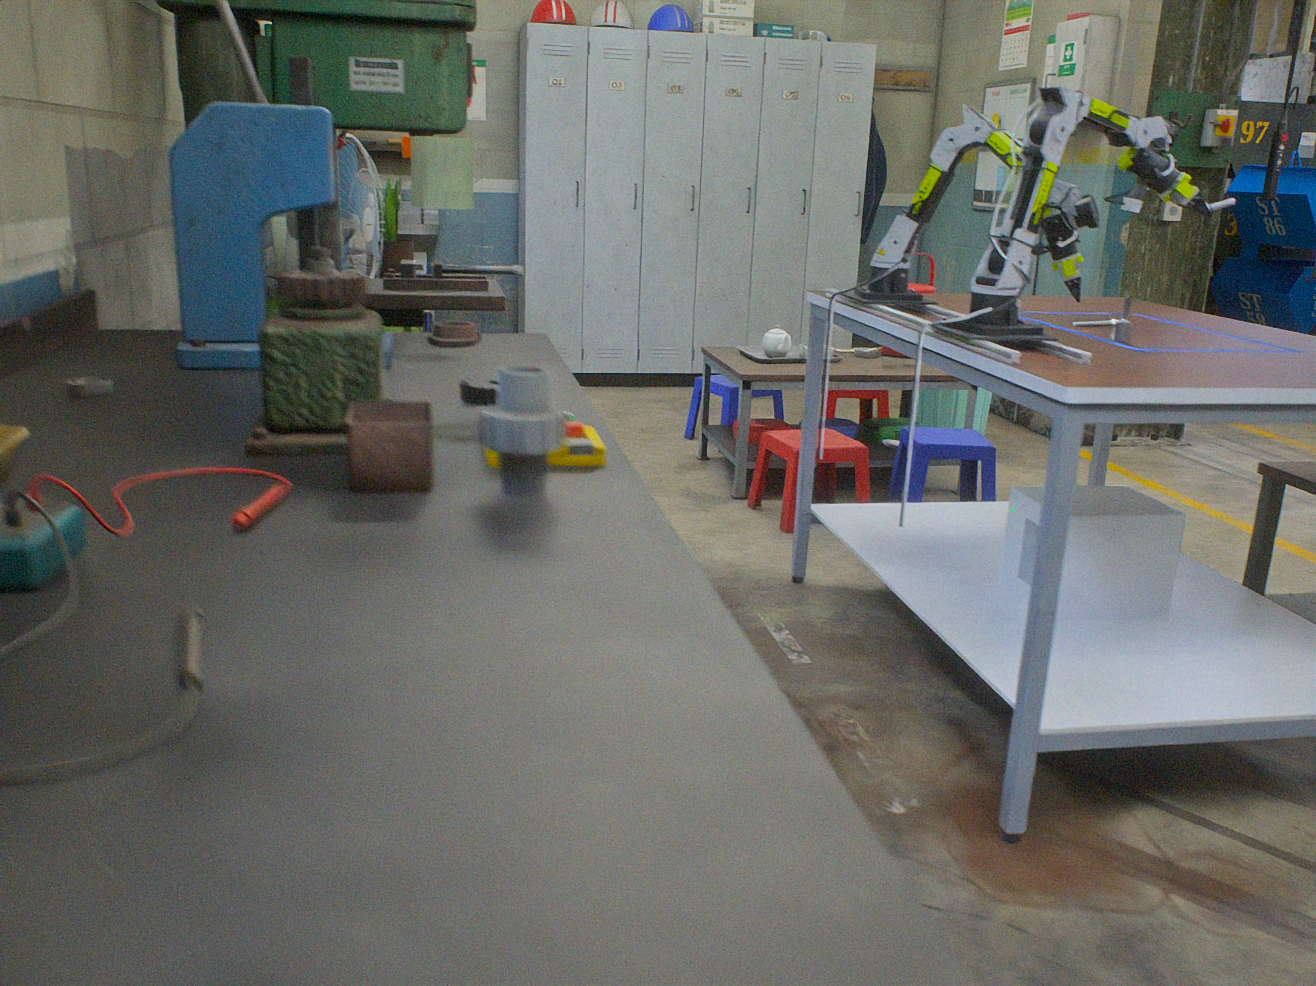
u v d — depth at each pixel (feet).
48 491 3.035
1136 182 16.386
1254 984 5.624
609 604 2.411
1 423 3.742
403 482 3.144
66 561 2.354
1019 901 6.198
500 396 3.114
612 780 1.723
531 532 2.857
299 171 4.752
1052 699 6.913
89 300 5.581
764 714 1.951
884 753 7.726
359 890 1.442
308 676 2.025
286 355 3.475
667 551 2.757
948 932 5.920
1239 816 7.124
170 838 1.535
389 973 1.298
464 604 2.379
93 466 3.286
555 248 19.080
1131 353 7.222
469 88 7.301
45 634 2.154
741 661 2.157
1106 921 6.059
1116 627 8.075
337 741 1.805
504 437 3.068
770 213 19.614
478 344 5.716
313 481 3.224
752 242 19.753
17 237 4.823
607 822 1.612
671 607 2.408
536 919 1.400
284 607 2.326
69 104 5.552
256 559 2.592
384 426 3.092
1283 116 19.419
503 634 2.237
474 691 1.993
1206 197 16.661
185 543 2.679
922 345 7.741
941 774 7.483
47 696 1.914
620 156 18.869
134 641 2.139
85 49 5.827
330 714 1.891
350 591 2.425
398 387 4.578
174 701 1.914
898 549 9.571
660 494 13.606
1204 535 12.852
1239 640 7.931
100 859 1.484
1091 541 8.018
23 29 4.935
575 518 2.984
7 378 4.451
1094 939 5.911
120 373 4.636
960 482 13.757
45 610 2.264
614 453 3.670
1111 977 5.633
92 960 1.300
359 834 1.561
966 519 10.489
